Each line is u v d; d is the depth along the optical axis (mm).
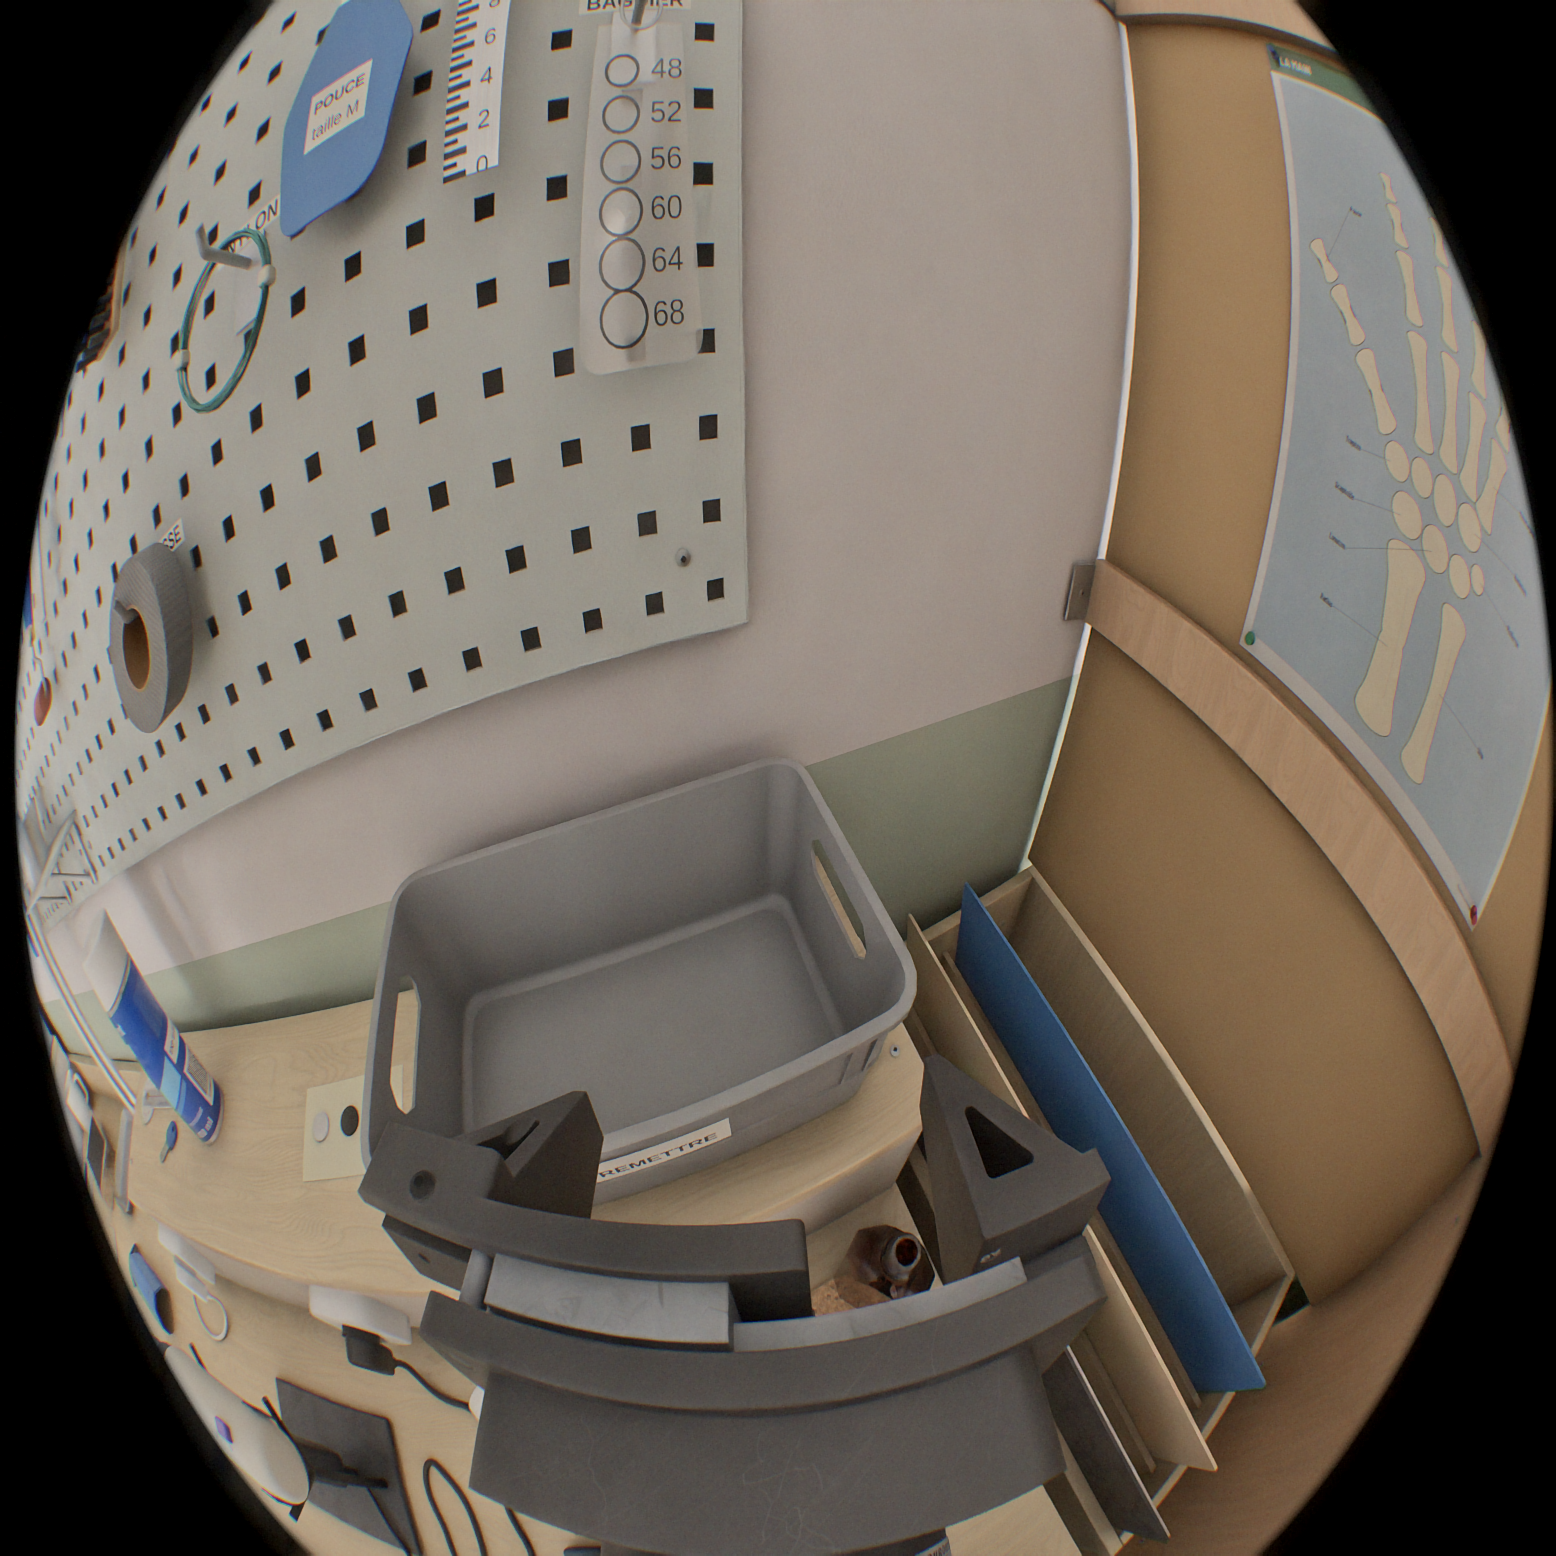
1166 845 422
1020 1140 87
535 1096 269
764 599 325
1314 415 171
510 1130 87
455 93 83
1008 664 458
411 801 274
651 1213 231
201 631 130
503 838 319
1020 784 567
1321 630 216
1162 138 190
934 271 258
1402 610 127
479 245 147
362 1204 184
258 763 185
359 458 162
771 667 352
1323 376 149
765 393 263
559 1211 82
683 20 121
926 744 457
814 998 330
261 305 76
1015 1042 484
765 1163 256
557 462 216
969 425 323
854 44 162
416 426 172
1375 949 166
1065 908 596
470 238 143
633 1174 208
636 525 249
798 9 142
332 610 184
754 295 232
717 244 195
